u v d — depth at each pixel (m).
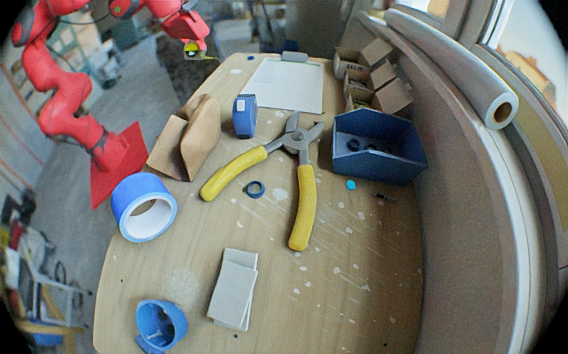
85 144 0.366
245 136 0.334
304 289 0.205
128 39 3.938
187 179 0.290
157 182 0.215
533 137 0.069
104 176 0.496
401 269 0.211
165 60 0.951
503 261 0.061
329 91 0.439
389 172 0.263
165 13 0.243
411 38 0.271
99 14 3.087
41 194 0.942
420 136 0.299
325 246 0.237
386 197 0.270
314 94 0.422
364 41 0.559
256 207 0.268
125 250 0.213
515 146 0.114
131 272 0.195
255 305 0.192
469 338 0.065
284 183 0.290
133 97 1.838
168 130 0.263
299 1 1.318
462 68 0.142
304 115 0.381
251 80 0.459
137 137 0.602
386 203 0.271
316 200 0.275
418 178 0.295
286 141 0.314
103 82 2.119
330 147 0.333
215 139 0.299
